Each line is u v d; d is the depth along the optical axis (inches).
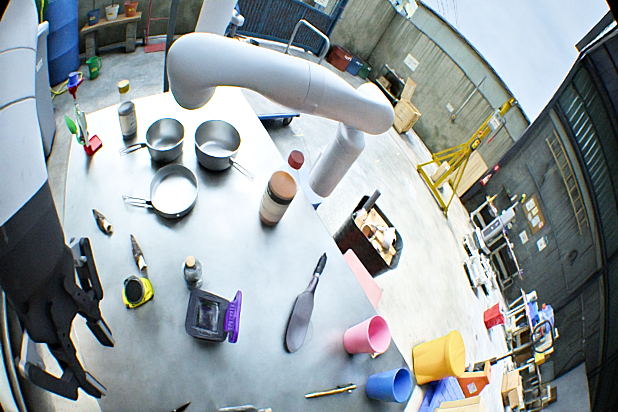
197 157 17.97
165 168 15.90
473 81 139.85
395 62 198.44
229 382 11.26
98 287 4.54
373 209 48.02
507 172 137.51
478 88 138.19
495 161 146.21
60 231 2.36
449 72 156.88
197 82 8.73
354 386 14.72
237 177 20.61
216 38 8.74
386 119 16.87
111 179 12.76
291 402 12.37
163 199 15.16
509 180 137.32
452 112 169.75
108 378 6.35
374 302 35.63
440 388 44.74
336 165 21.75
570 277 75.25
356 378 15.64
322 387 14.02
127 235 12.00
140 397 7.24
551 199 97.00
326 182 23.56
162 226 14.16
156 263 12.59
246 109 27.17
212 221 16.90
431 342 51.83
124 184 13.46
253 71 10.22
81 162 10.98
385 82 201.72
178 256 13.88
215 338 10.45
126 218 12.47
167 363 9.69
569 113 56.47
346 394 14.43
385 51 201.86
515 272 143.28
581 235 62.24
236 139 21.13
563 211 84.35
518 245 138.13
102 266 9.64
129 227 12.36
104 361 6.75
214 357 11.71
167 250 13.57
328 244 22.19
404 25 171.86
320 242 21.79
